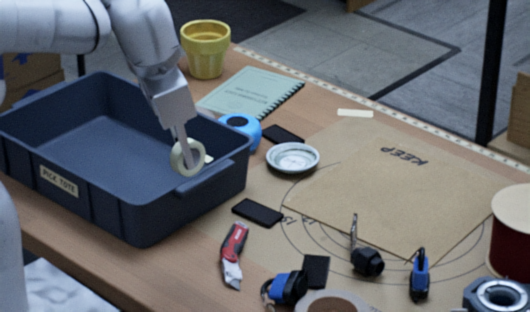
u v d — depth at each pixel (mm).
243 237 2030
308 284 1938
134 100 2330
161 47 1648
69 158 2271
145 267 1990
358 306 1866
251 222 2101
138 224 1998
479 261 2006
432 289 1942
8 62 3716
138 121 2343
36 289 1934
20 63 3752
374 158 2273
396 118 2411
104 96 2384
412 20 4826
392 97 4284
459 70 4461
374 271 1945
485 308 1828
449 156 2288
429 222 2095
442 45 4634
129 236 2027
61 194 2118
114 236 2064
